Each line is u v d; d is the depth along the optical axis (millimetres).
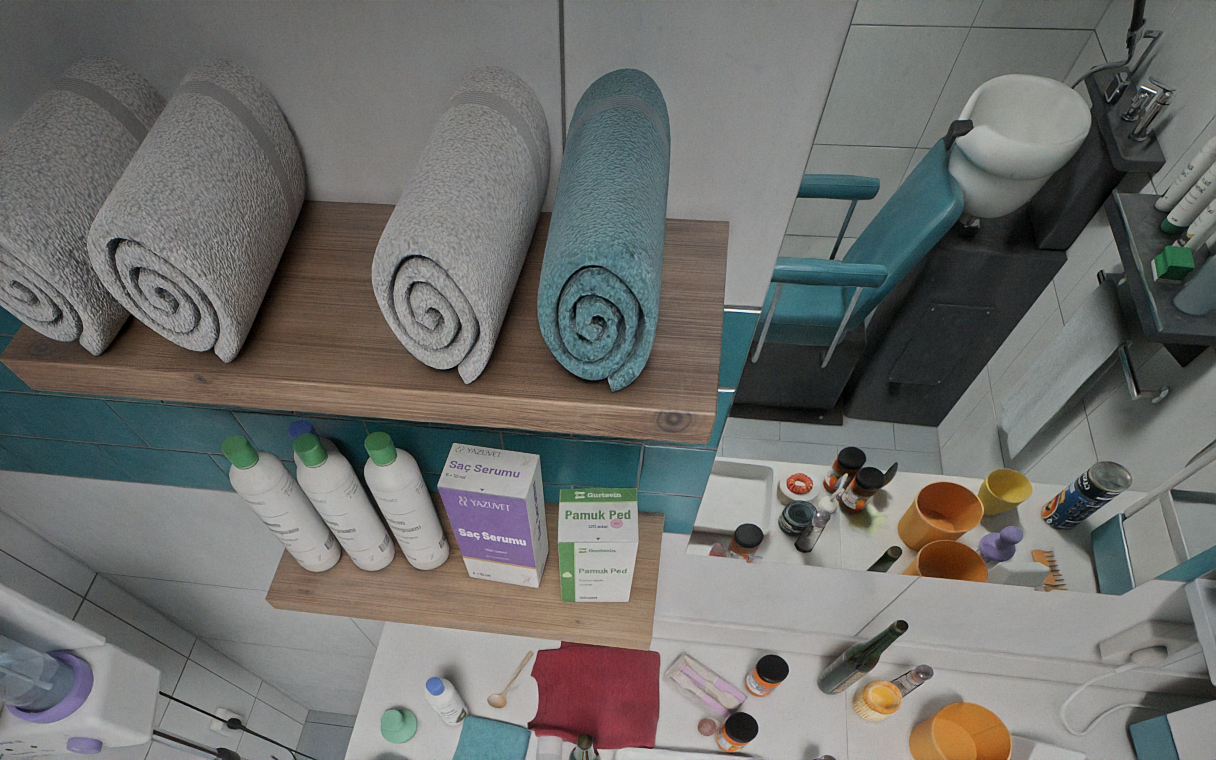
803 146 348
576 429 354
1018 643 877
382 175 395
